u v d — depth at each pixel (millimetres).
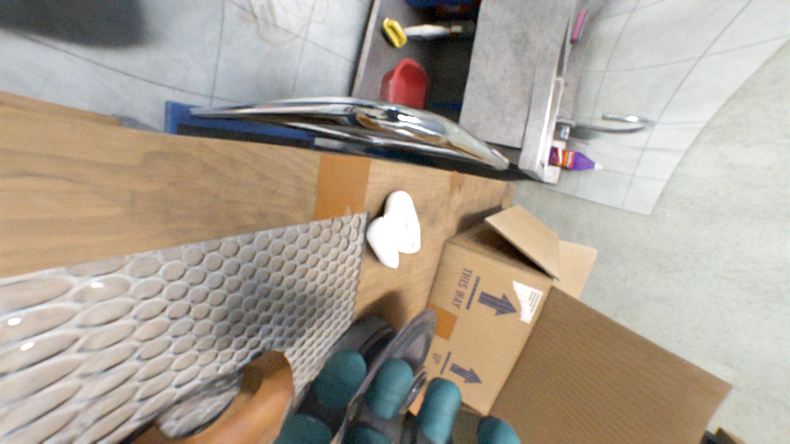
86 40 490
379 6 846
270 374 123
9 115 64
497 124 629
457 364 366
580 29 795
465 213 420
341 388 68
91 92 502
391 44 957
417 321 213
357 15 1008
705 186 745
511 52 586
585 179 927
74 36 483
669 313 799
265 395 112
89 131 70
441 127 198
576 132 934
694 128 746
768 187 706
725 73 727
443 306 376
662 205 789
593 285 922
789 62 700
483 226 501
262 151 122
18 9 457
